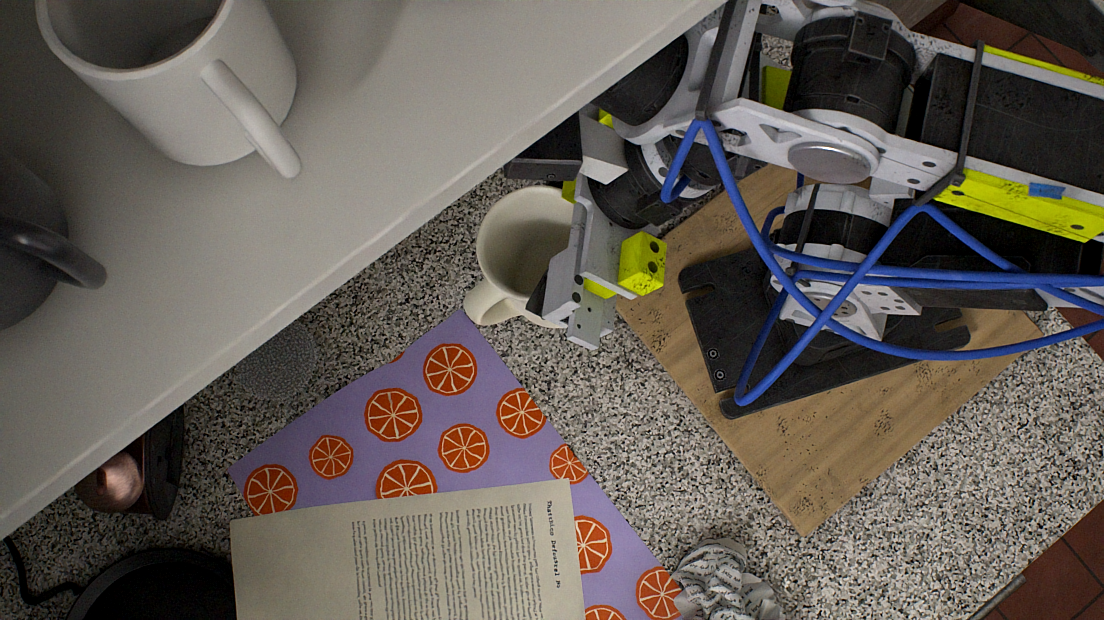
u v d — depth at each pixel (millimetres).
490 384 940
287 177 468
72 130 517
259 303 488
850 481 886
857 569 882
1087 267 671
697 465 912
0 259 445
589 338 682
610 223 698
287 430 940
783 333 897
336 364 954
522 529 906
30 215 460
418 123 506
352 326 962
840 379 899
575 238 694
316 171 503
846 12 554
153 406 481
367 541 911
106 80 417
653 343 927
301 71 517
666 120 587
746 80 615
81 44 454
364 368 952
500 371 942
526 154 633
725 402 900
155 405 481
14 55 530
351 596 899
